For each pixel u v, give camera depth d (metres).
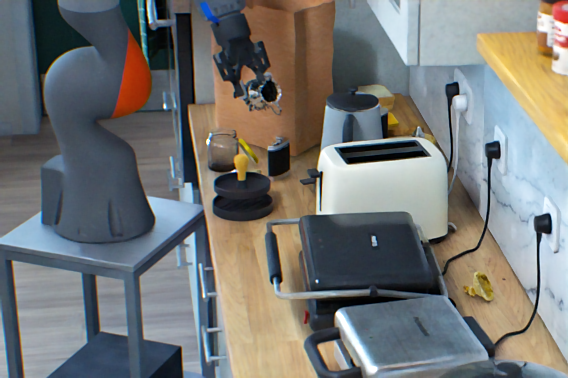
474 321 2.560
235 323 2.711
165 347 3.794
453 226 3.121
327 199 2.976
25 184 5.562
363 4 3.822
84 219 3.441
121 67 3.343
